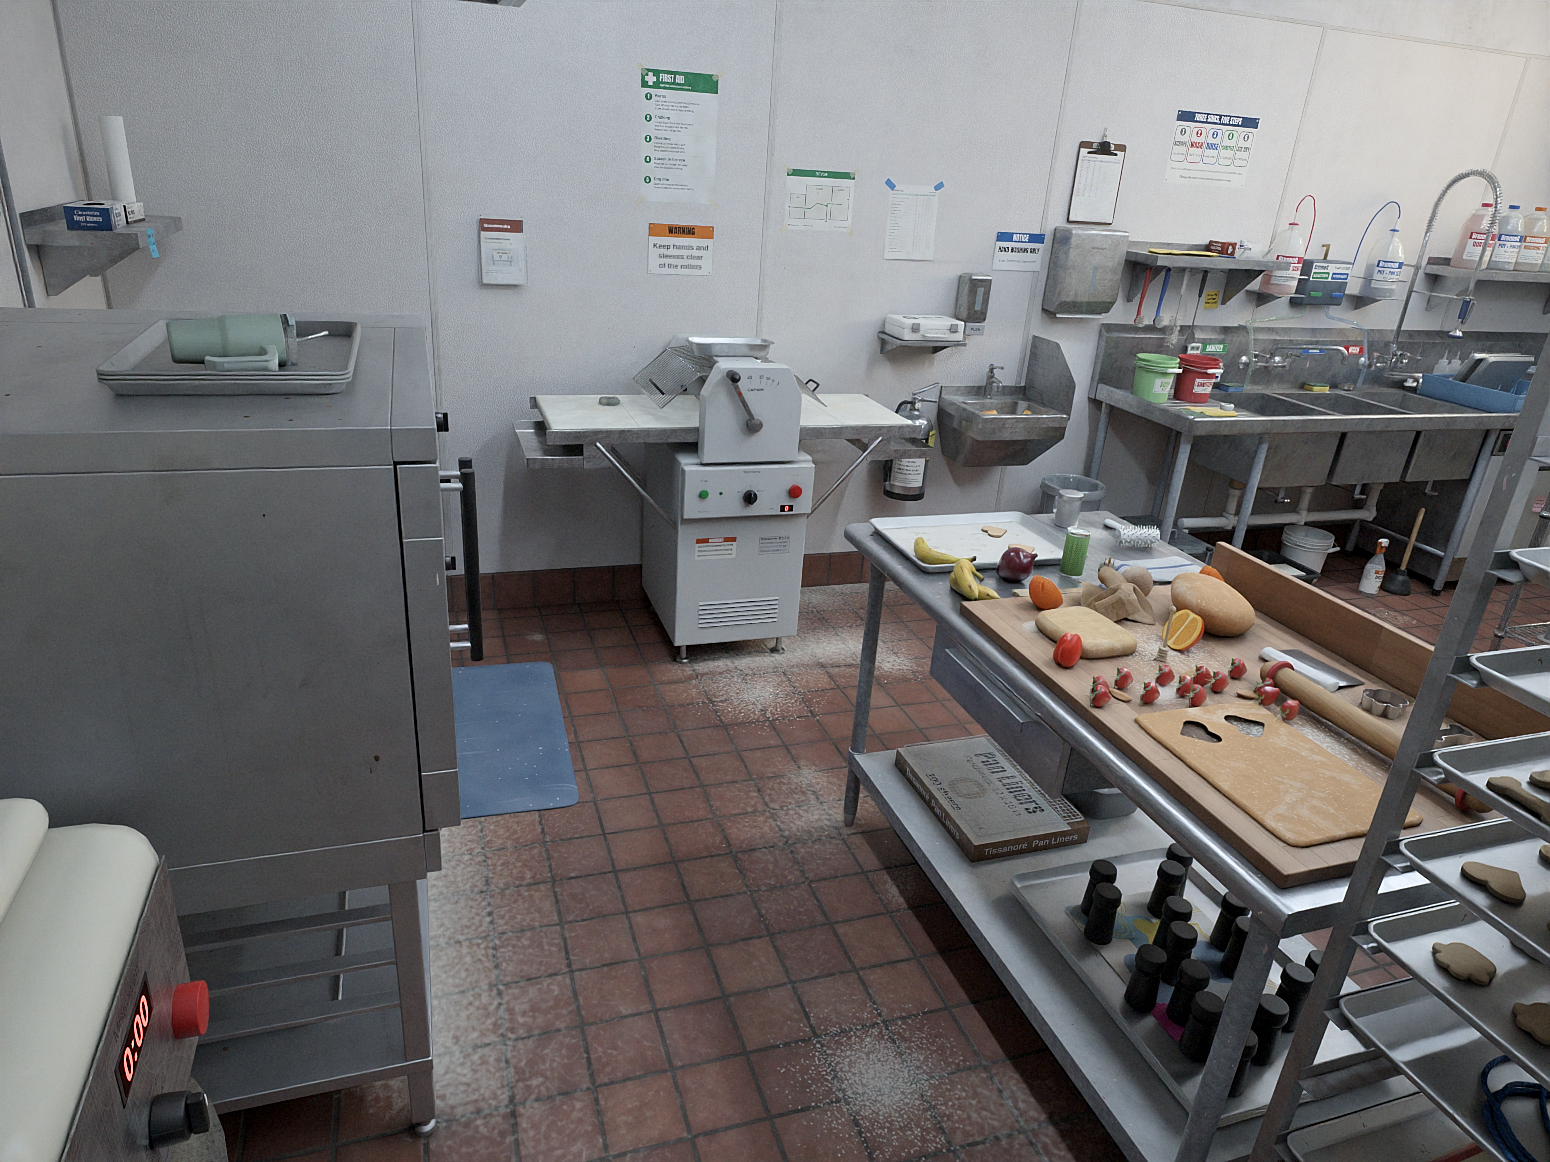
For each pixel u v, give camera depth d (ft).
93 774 4.654
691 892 8.500
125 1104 2.170
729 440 11.113
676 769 10.180
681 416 11.603
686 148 11.899
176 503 4.317
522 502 12.944
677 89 11.619
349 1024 6.209
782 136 12.201
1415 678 6.021
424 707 5.058
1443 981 4.059
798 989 7.586
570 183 11.649
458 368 12.052
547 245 11.832
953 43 12.419
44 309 6.486
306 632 4.713
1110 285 13.966
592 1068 6.810
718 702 11.486
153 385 4.647
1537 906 3.873
